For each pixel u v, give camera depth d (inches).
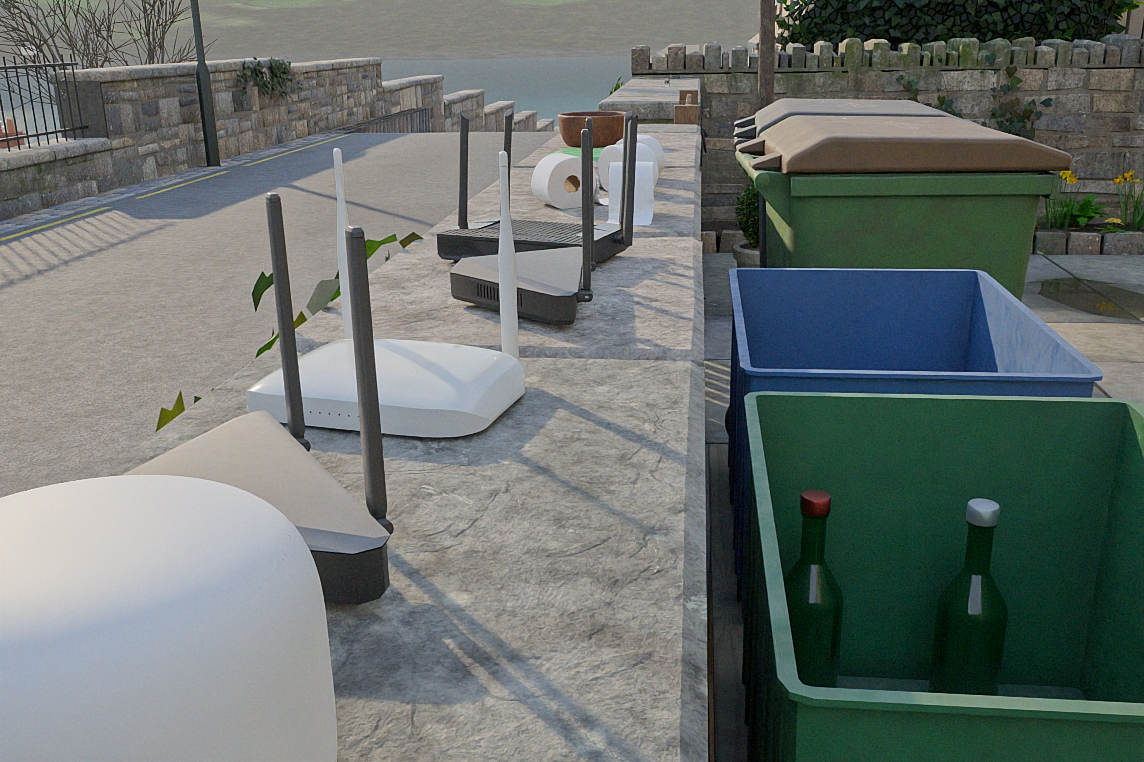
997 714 24.13
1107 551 44.65
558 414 32.53
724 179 260.50
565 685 19.11
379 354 33.77
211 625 12.45
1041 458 44.35
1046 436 44.05
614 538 24.58
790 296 68.45
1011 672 47.34
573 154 97.28
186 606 12.44
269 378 32.48
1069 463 44.28
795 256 79.84
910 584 46.65
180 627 12.23
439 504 26.44
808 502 42.94
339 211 35.61
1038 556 45.62
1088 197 247.32
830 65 249.72
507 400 32.48
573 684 19.13
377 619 21.34
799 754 25.56
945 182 76.34
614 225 54.79
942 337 68.13
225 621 12.59
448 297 46.98
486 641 20.51
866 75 249.13
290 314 26.22
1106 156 248.81
